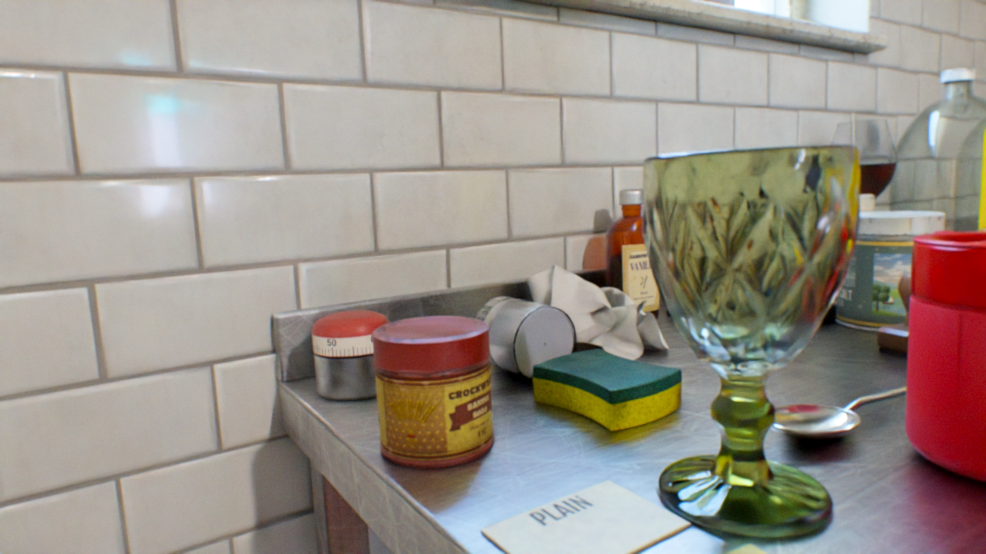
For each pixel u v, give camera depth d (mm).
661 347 573
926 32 1118
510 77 646
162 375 495
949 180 1222
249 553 544
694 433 388
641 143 756
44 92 437
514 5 641
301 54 530
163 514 503
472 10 617
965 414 305
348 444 398
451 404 353
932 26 1128
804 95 932
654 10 710
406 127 589
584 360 463
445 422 353
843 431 357
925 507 290
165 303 491
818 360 529
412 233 601
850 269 626
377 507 364
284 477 554
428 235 611
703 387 474
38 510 457
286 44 523
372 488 367
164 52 476
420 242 607
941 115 1178
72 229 453
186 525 513
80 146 452
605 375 424
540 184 679
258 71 513
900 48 1076
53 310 452
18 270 438
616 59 723
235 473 531
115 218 467
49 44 436
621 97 734
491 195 647
